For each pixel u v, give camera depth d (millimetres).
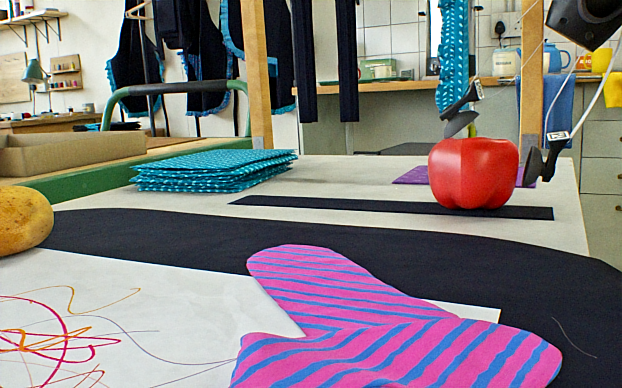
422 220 455
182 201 592
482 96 472
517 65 2431
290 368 187
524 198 520
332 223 460
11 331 267
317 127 2527
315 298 288
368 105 2801
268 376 180
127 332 263
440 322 247
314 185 650
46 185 688
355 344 230
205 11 3027
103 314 287
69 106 3660
